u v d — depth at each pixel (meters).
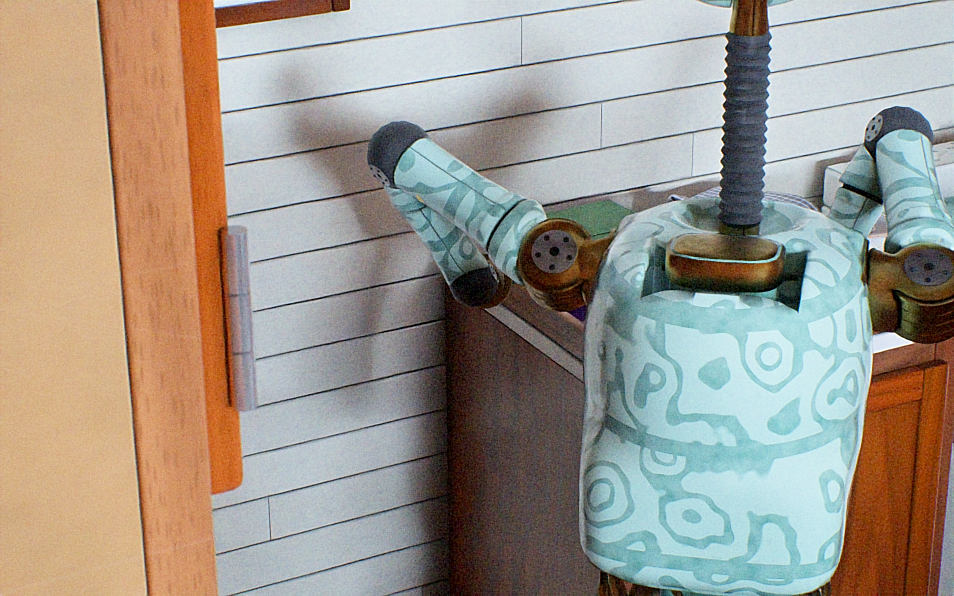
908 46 2.997
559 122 2.745
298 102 2.547
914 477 2.624
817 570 1.829
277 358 2.661
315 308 2.662
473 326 2.685
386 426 2.783
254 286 2.607
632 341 1.794
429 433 2.822
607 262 1.881
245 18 2.451
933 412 2.595
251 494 2.715
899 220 1.999
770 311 1.764
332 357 2.701
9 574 0.490
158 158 0.471
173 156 0.472
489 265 2.270
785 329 1.762
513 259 2.025
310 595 2.820
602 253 1.996
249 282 0.523
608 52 2.750
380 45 2.573
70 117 0.457
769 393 1.762
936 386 2.581
